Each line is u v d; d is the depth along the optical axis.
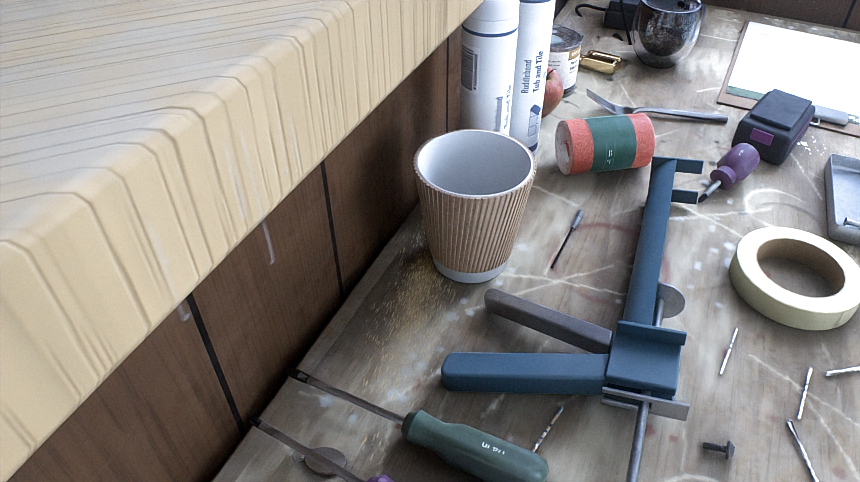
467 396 0.480
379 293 0.561
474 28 0.529
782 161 0.699
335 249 0.545
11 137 0.056
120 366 0.338
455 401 0.476
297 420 0.464
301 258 0.494
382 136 0.571
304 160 0.081
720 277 0.574
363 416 0.467
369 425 0.461
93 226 0.052
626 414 0.466
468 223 0.505
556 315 0.502
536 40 0.613
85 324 0.054
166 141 0.058
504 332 0.527
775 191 0.672
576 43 0.782
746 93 0.827
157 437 0.384
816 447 0.443
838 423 0.457
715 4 1.092
